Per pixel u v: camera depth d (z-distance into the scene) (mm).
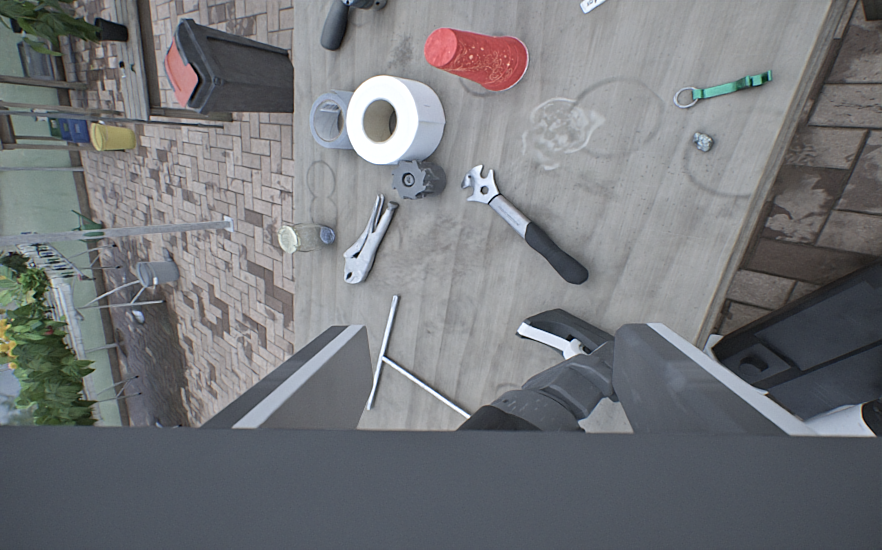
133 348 5698
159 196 3885
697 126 459
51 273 3922
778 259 1117
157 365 5128
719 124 447
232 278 3274
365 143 713
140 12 2277
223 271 3354
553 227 591
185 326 4197
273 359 3124
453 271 725
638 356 82
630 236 528
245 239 3002
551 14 531
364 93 690
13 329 3536
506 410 420
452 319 750
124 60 2445
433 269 753
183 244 3765
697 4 436
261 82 2017
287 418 63
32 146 3761
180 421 5017
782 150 862
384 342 869
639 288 535
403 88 635
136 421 6544
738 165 444
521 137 592
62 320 3747
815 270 1074
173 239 3895
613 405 591
